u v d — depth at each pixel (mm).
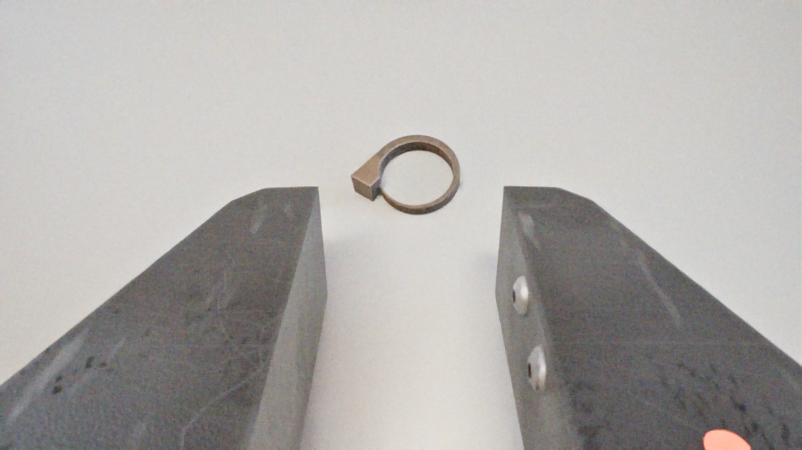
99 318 85
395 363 131
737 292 134
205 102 167
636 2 175
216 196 153
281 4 182
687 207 144
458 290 137
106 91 171
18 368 135
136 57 176
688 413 70
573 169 150
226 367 77
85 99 170
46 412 71
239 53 174
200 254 98
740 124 154
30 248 149
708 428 69
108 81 172
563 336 81
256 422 70
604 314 85
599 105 159
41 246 149
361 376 130
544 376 81
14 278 145
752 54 164
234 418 70
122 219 151
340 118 162
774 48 164
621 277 93
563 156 152
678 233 141
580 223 106
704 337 81
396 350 132
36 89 172
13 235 151
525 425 96
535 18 174
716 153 150
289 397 89
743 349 80
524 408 96
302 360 100
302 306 100
